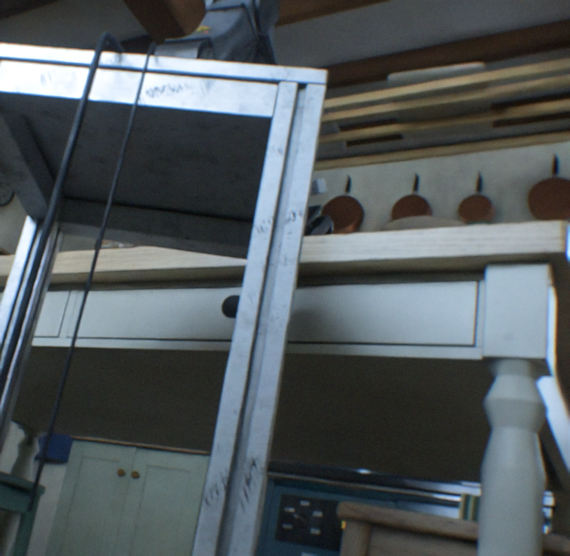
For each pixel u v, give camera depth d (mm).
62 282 1235
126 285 1164
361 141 3431
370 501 2749
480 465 1292
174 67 676
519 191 3166
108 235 947
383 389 1016
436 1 2695
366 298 935
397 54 2965
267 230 600
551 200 3022
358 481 2792
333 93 3292
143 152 815
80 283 1220
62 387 541
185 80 671
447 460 1313
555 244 801
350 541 928
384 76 2994
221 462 536
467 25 2766
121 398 1444
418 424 1139
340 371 985
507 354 799
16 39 3442
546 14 2639
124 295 1155
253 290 582
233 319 1029
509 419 779
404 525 904
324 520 2807
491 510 752
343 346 927
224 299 1014
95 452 3285
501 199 3196
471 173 3321
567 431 1187
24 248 934
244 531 516
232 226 904
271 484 2981
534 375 794
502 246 831
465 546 879
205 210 907
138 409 1504
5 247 4213
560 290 874
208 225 909
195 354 1062
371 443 1323
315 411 1205
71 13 3193
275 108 644
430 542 898
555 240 803
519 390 783
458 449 1224
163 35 2895
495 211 3190
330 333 942
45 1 3031
